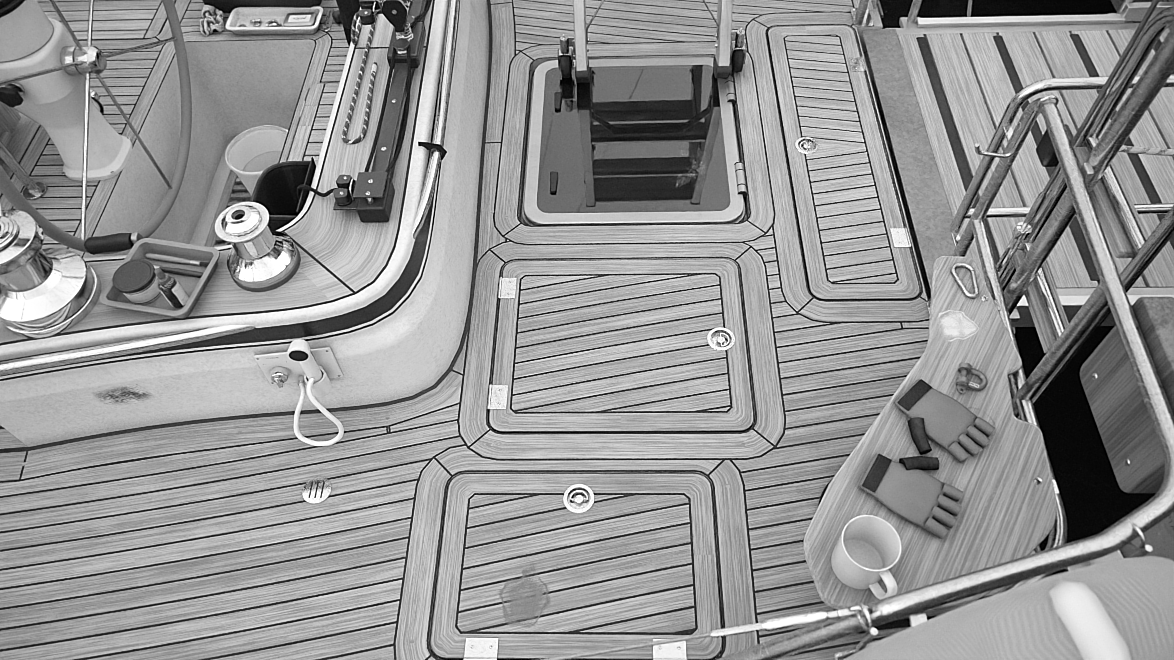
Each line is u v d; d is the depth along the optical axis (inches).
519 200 85.23
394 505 67.11
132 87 97.24
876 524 48.53
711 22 100.40
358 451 69.91
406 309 67.66
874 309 76.22
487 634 61.22
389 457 69.51
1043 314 61.29
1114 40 96.08
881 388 71.61
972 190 67.13
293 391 69.94
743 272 79.10
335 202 67.57
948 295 60.93
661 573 63.31
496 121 91.94
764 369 73.05
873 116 90.38
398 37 77.29
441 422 71.19
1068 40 96.35
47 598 63.81
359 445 70.22
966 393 56.36
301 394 67.11
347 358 67.16
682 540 64.69
